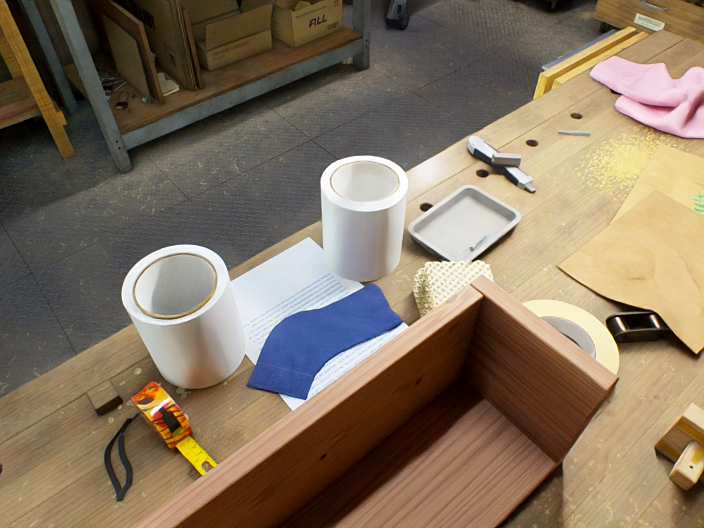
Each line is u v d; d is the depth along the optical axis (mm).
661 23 2708
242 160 2302
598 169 845
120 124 2156
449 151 880
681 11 2615
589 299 678
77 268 1907
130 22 2050
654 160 855
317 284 697
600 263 715
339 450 475
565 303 644
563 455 510
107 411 582
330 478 502
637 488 525
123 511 516
